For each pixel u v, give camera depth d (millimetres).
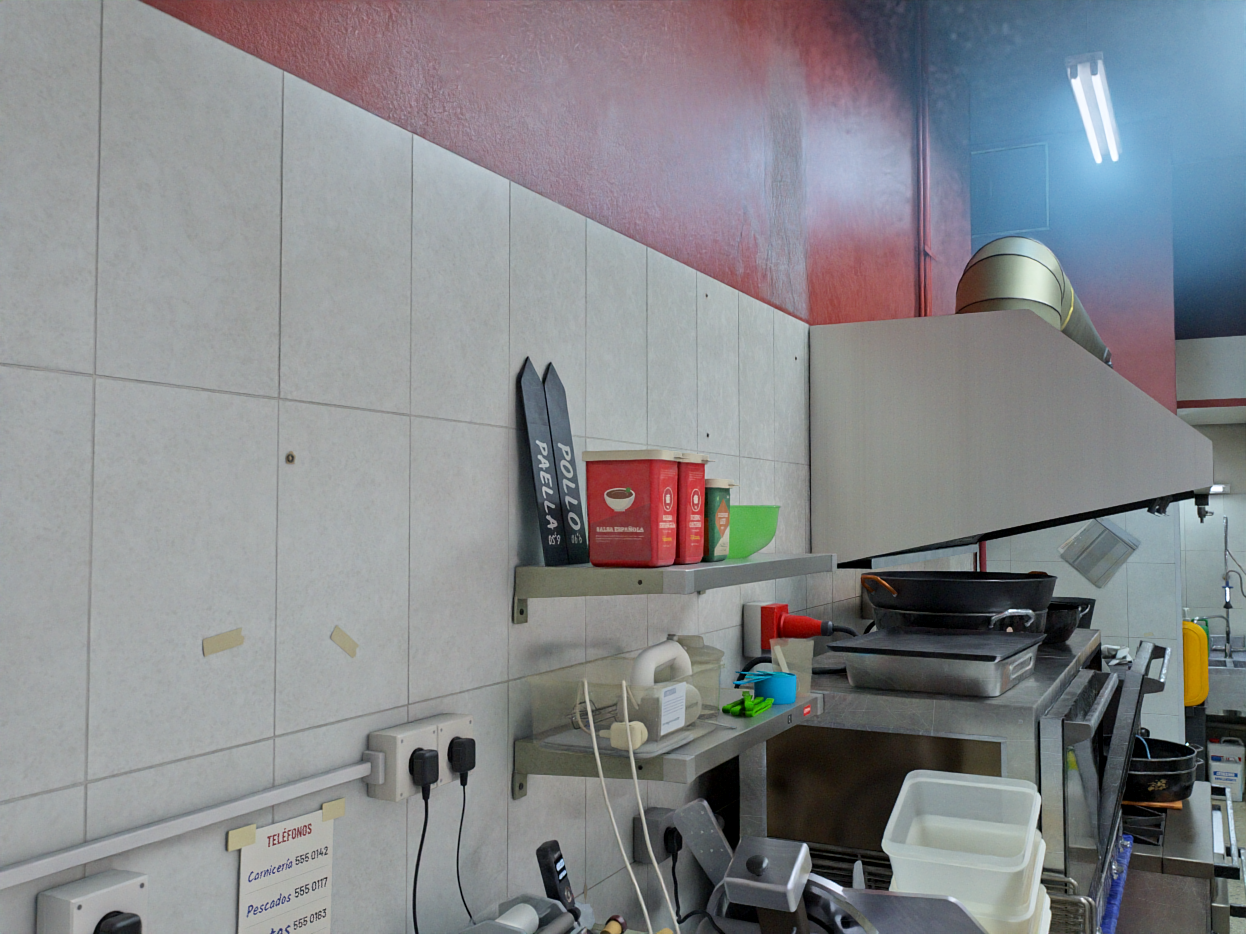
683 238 2426
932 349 3012
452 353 1651
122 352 1143
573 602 1952
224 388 1262
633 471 1718
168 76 1202
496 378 1753
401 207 1552
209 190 1249
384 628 1499
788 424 3000
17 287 1043
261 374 1312
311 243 1392
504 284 1779
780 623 2639
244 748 1276
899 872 1798
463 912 1645
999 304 3402
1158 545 5971
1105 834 2715
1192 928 3269
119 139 1146
